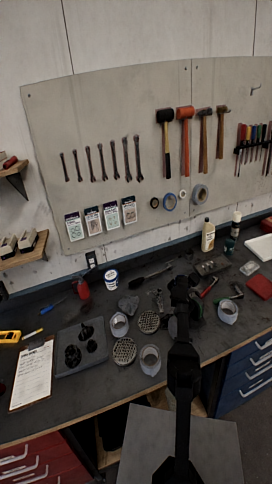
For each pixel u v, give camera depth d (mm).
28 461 864
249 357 1054
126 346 992
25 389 894
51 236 1232
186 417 481
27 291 1333
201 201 1341
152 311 1139
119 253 1426
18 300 1332
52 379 921
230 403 1273
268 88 1202
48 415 803
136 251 1461
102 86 963
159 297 1220
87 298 1319
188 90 1083
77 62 911
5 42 796
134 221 1295
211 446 675
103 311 1212
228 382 1107
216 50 1053
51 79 890
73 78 914
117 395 834
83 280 1293
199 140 1224
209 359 894
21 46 821
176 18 941
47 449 858
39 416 803
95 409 802
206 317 1065
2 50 805
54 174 1069
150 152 1170
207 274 1291
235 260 1380
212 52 1053
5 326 1225
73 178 1106
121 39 921
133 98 1026
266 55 1134
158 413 788
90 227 1222
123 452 704
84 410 804
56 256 1296
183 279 758
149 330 1044
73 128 1005
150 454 688
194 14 952
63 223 1195
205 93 1114
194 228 1528
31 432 757
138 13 892
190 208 1412
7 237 1153
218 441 682
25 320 1243
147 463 669
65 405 827
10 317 1282
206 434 706
